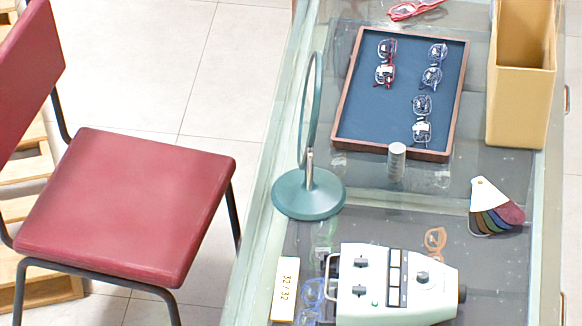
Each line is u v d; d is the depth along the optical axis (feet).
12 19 13.965
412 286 7.789
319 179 8.571
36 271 11.574
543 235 8.392
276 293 7.978
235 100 13.619
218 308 11.792
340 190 8.535
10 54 9.902
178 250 10.287
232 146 13.168
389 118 9.019
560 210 8.539
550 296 8.057
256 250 8.369
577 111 13.555
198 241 10.397
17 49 9.993
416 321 7.734
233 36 14.299
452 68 9.370
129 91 13.697
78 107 13.529
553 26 8.810
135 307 11.790
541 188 8.669
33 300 11.756
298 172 8.629
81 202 10.618
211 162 10.933
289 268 8.111
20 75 10.084
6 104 9.935
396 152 8.453
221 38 14.275
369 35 9.600
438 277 7.855
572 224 12.504
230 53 14.111
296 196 8.471
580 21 14.530
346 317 7.684
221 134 13.281
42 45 10.356
